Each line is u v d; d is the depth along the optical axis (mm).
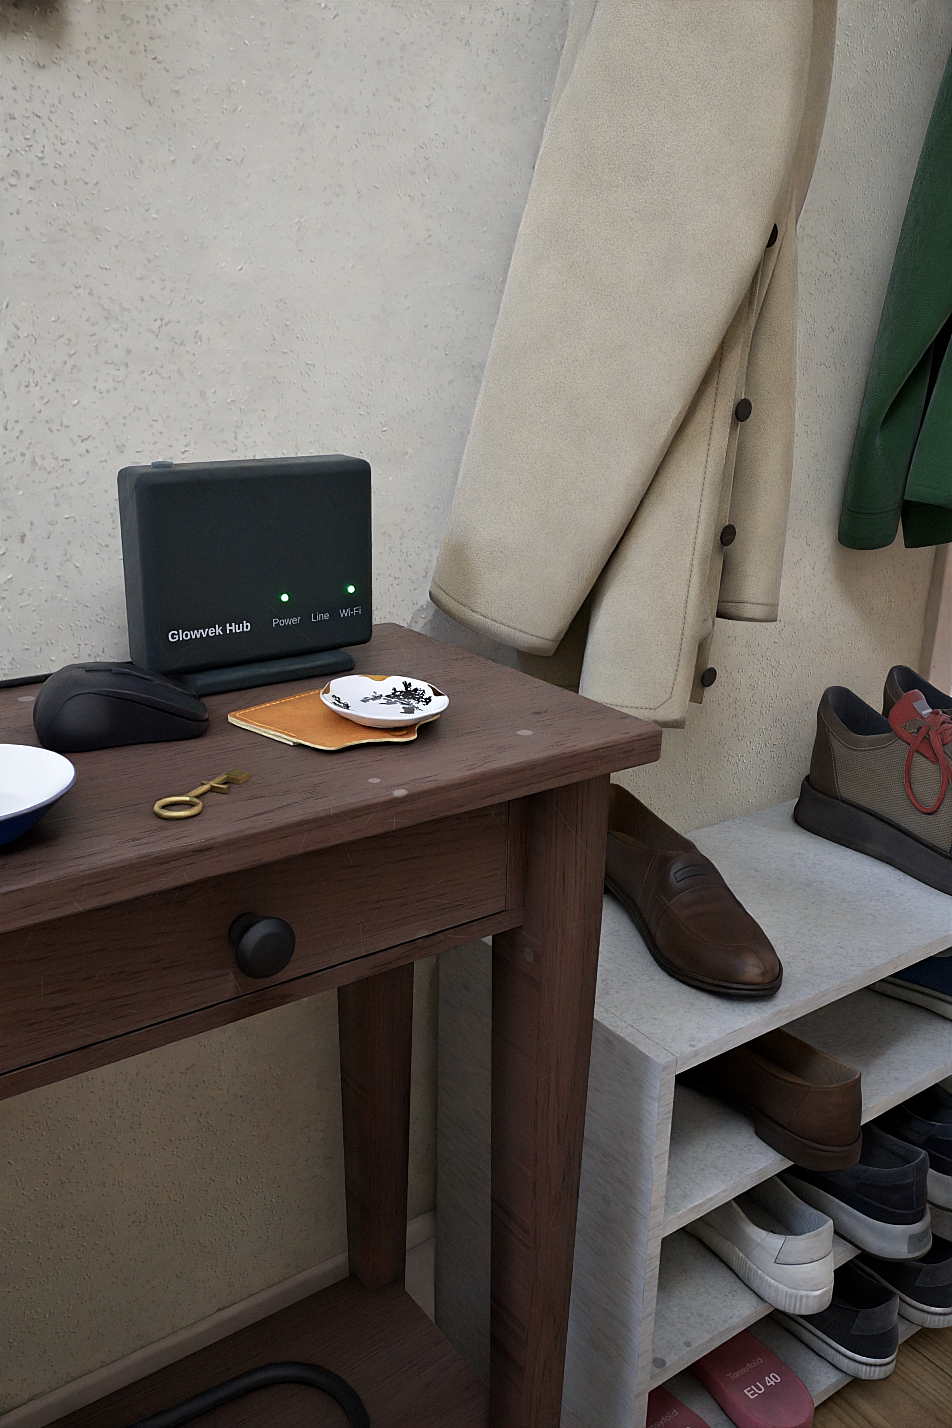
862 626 1414
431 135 927
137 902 615
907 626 1467
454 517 961
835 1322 1212
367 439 965
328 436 945
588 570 937
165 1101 1022
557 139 865
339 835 631
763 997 987
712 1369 1182
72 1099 970
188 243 842
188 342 860
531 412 907
